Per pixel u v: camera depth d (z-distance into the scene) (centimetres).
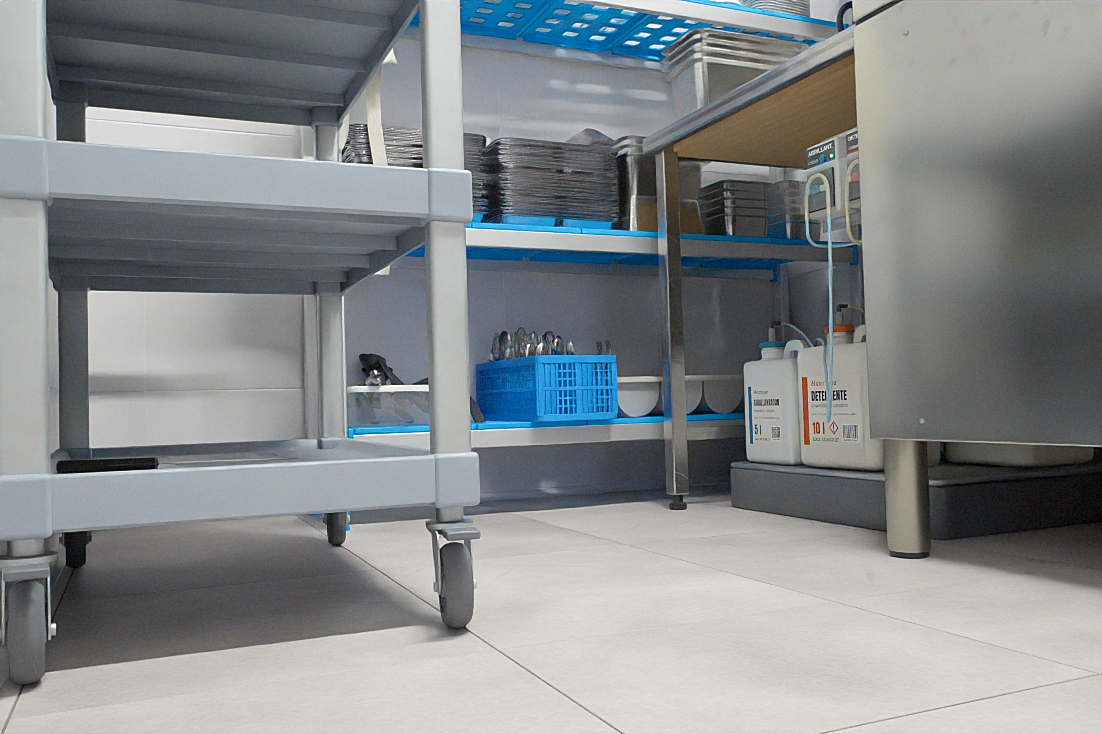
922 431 140.4
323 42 149.4
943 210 136.2
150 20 139.1
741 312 285.8
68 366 162.0
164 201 98.4
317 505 103.0
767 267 285.5
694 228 238.7
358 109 240.7
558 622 109.9
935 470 181.5
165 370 219.4
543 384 211.0
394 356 241.6
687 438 218.2
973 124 131.1
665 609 115.1
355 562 156.4
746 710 77.3
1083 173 115.9
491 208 222.3
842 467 188.1
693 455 276.7
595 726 74.6
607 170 229.3
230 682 89.5
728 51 210.3
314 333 228.7
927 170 138.9
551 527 192.7
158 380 218.7
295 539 186.0
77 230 121.9
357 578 141.8
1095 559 140.0
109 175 96.0
